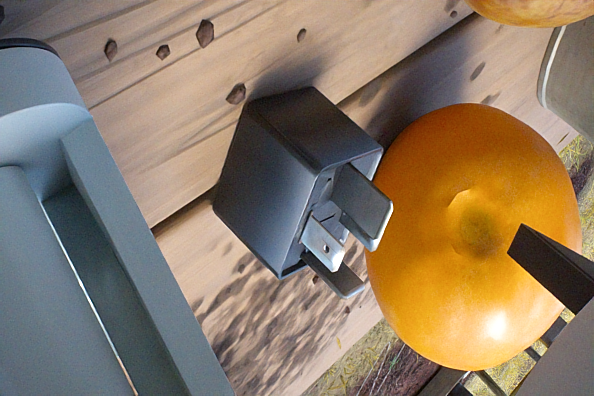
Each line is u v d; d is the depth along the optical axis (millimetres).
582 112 356
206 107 191
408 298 249
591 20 336
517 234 119
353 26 222
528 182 244
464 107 259
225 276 240
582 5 191
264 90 206
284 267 207
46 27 144
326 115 211
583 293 106
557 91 361
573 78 350
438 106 296
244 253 242
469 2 203
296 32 203
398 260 249
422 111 287
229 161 207
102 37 155
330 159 196
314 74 220
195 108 188
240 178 206
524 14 192
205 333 249
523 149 248
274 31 196
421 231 245
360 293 332
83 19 149
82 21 149
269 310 274
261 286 260
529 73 353
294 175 196
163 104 179
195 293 232
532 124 395
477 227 243
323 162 194
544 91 368
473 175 244
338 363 3101
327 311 315
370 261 262
